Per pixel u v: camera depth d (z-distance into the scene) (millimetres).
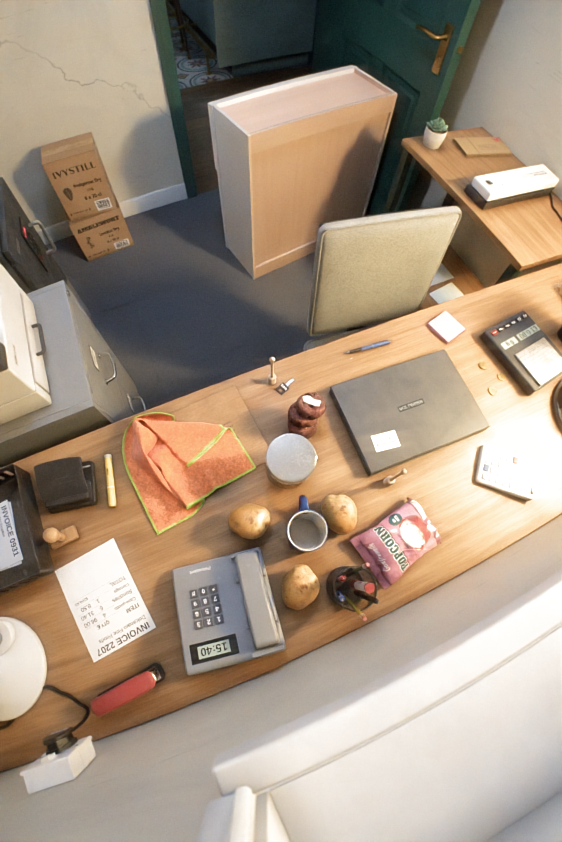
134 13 1287
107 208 1785
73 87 1438
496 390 909
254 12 2361
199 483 812
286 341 1822
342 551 771
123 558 759
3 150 1532
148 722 651
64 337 988
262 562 736
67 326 1001
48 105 1457
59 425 926
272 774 303
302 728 321
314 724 321
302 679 572
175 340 1818
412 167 1575
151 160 1905
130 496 806
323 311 1160
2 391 790
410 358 940
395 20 1265
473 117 1369
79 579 740
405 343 956
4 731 628
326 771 304
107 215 1816
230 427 862
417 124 1432
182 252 2029
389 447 825
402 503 808
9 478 801
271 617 641
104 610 720
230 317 1870
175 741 506
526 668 335
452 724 318
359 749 311
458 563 763
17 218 1139
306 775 303
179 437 836
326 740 314
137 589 737
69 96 1463
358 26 1448
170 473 802
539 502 810
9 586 675
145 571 751
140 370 1757
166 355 1787
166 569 754
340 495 757
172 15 2764
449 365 903
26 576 736
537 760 303
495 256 1589
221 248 2041
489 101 1271
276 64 2815
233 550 770
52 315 1015
